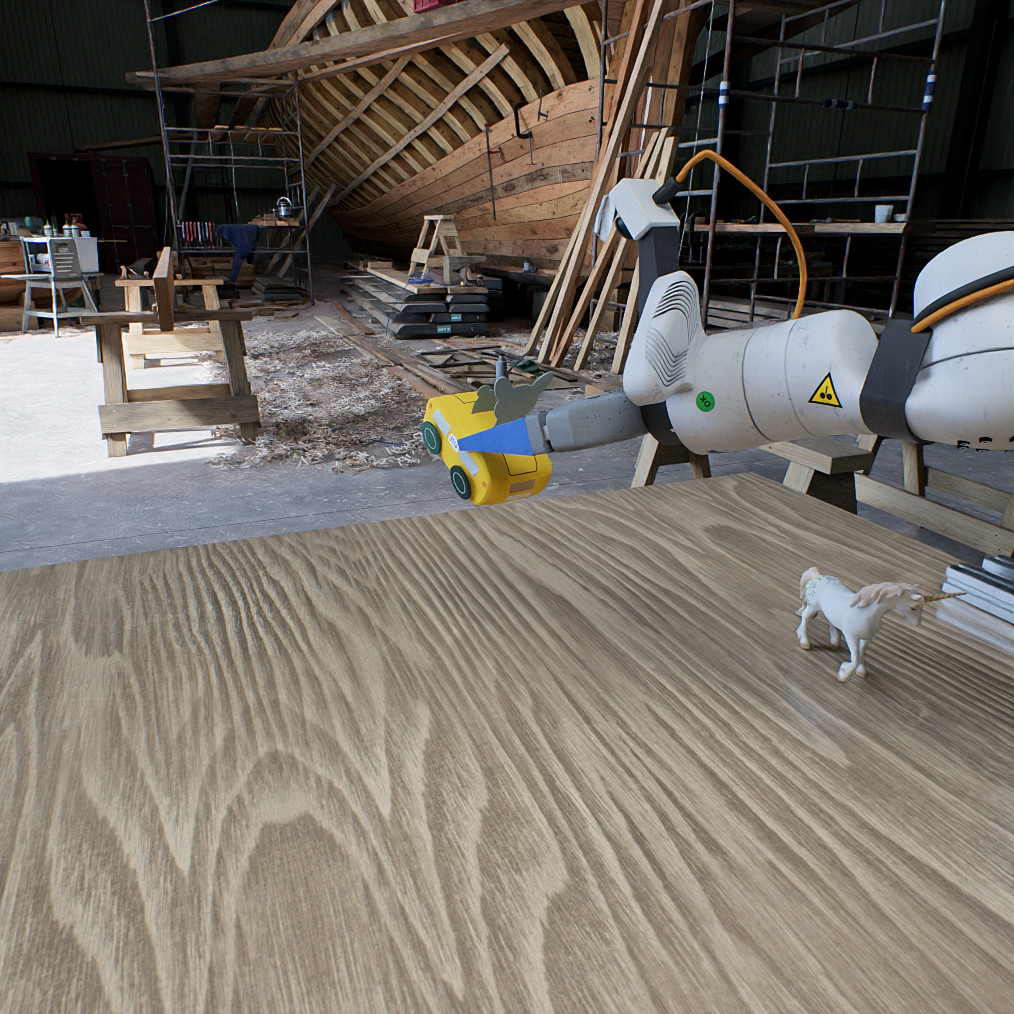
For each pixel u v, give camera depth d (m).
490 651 0.719
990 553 2.453
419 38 7.939
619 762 0.571
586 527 1.018
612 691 0.658
